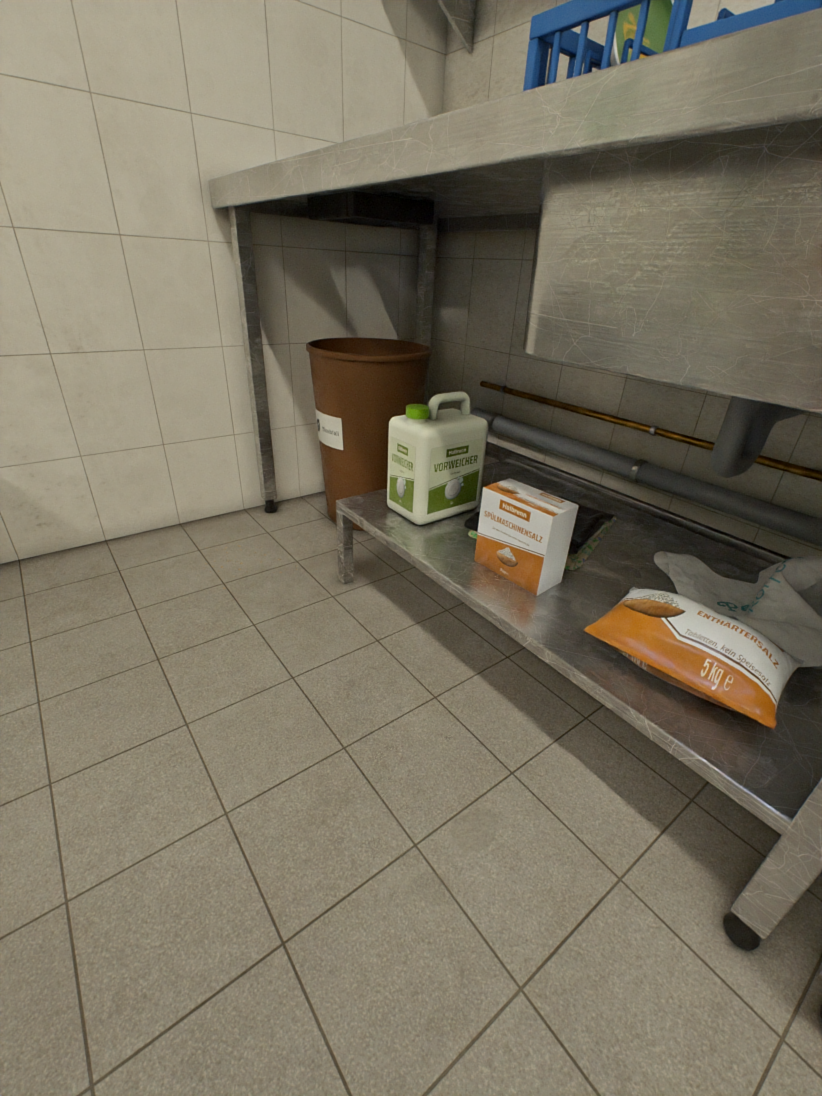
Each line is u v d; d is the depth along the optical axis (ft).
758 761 1.922
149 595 3.903
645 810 2.515
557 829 2.407
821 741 2.022
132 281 3.926
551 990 1.863
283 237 4.451
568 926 2.049
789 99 1.153
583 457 4.352
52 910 2.013
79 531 4.445
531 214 4.283
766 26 1.152
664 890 2.188
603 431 4.373
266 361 4.817
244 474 5.163
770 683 1.969
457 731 2.891
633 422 4.030
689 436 3.723
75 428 4.104
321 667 3.297
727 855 2.336
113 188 3.630
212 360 4.520
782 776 1.868
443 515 3.599
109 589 3.947
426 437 3.197
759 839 2.411
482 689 3.191
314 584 4.145
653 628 2.197
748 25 1.385
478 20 4.286
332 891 2.122
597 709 3.089
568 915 2.085
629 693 2.206
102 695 3.001
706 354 1.804
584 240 2.044
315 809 2.437
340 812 2.430
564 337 2.245
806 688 2.286
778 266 1.569
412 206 3.862
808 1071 1.703
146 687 3.072
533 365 4.779
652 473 3.900
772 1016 1.827
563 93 1.557
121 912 2.018
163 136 3.677
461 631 3.695
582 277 2.096
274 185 3.118
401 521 3.596
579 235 2.054
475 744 2.817
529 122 1.672
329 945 1.953
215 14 3.572
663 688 2.243
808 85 1.122
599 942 2.005
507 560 2.931
